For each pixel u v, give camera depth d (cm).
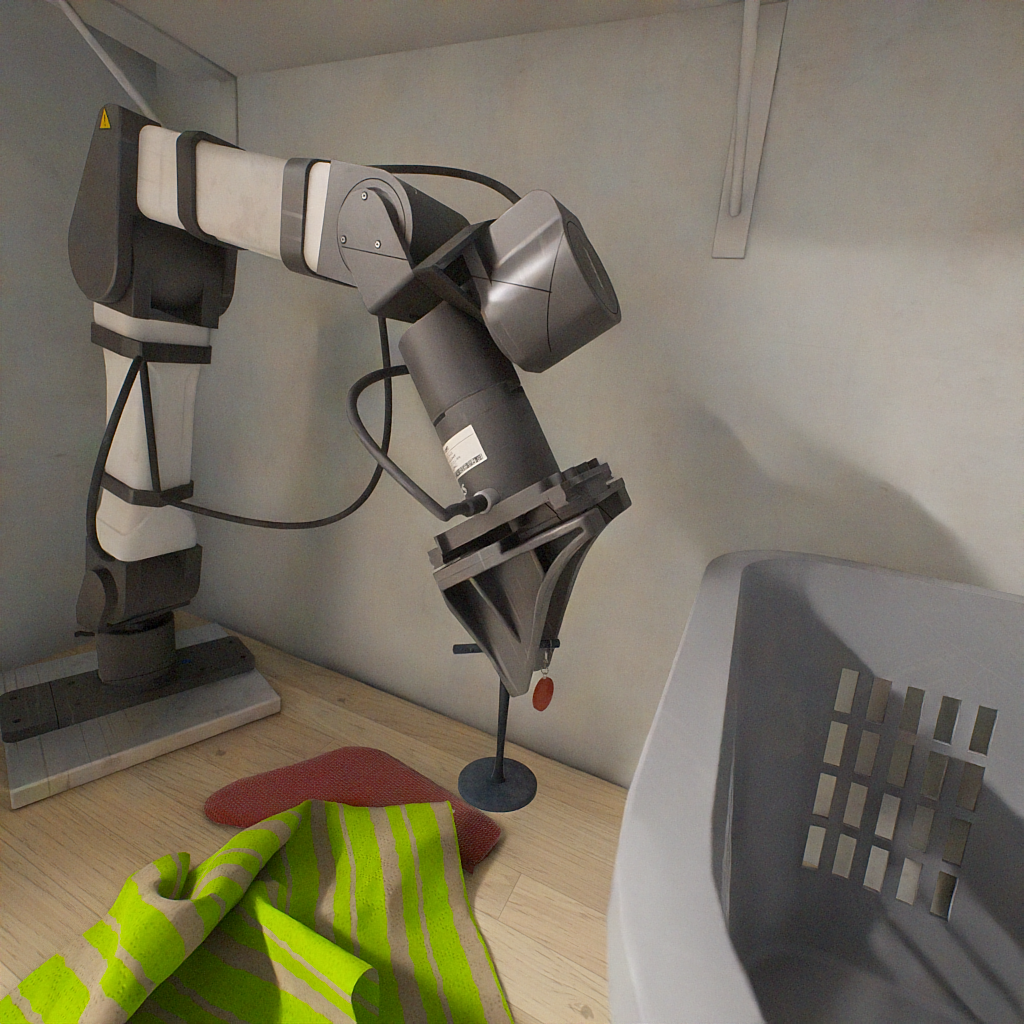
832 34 35.8
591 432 47.0
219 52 51.8
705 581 28.9
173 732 47.4
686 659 20.2
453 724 55.4
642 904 10.4
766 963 34.8
